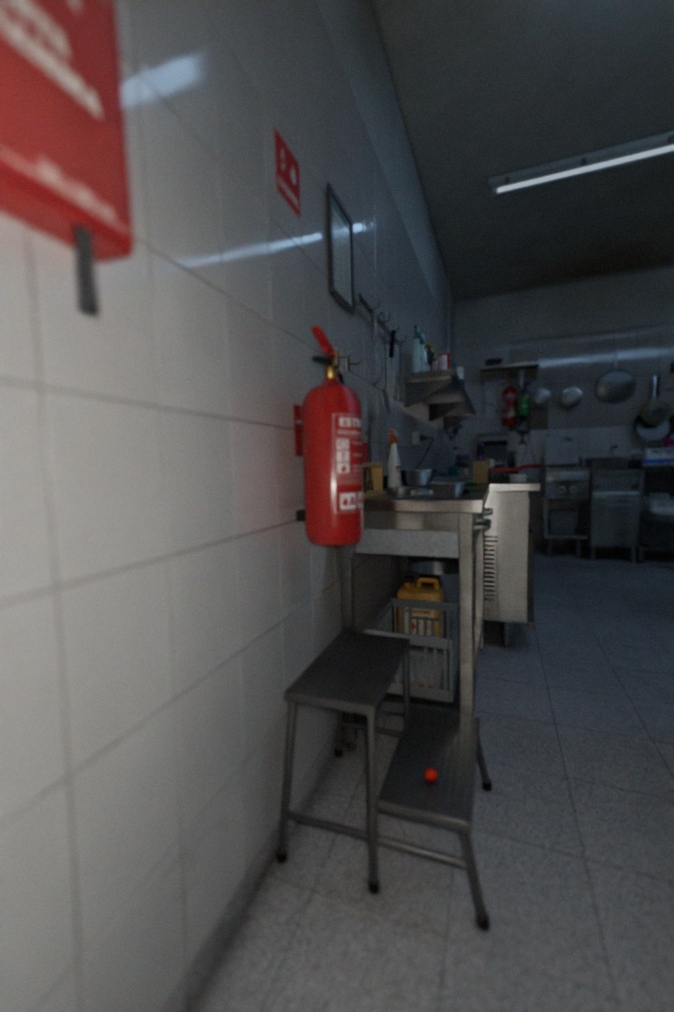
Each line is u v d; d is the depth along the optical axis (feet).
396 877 3.568
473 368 17.317
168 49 2.519
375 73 6.495
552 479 14.735
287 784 3.660
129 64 2.259
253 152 3.358
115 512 2.167
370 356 6.377
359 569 5.938
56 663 1.890
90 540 2.037
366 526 4.829
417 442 9.428
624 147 9.103
